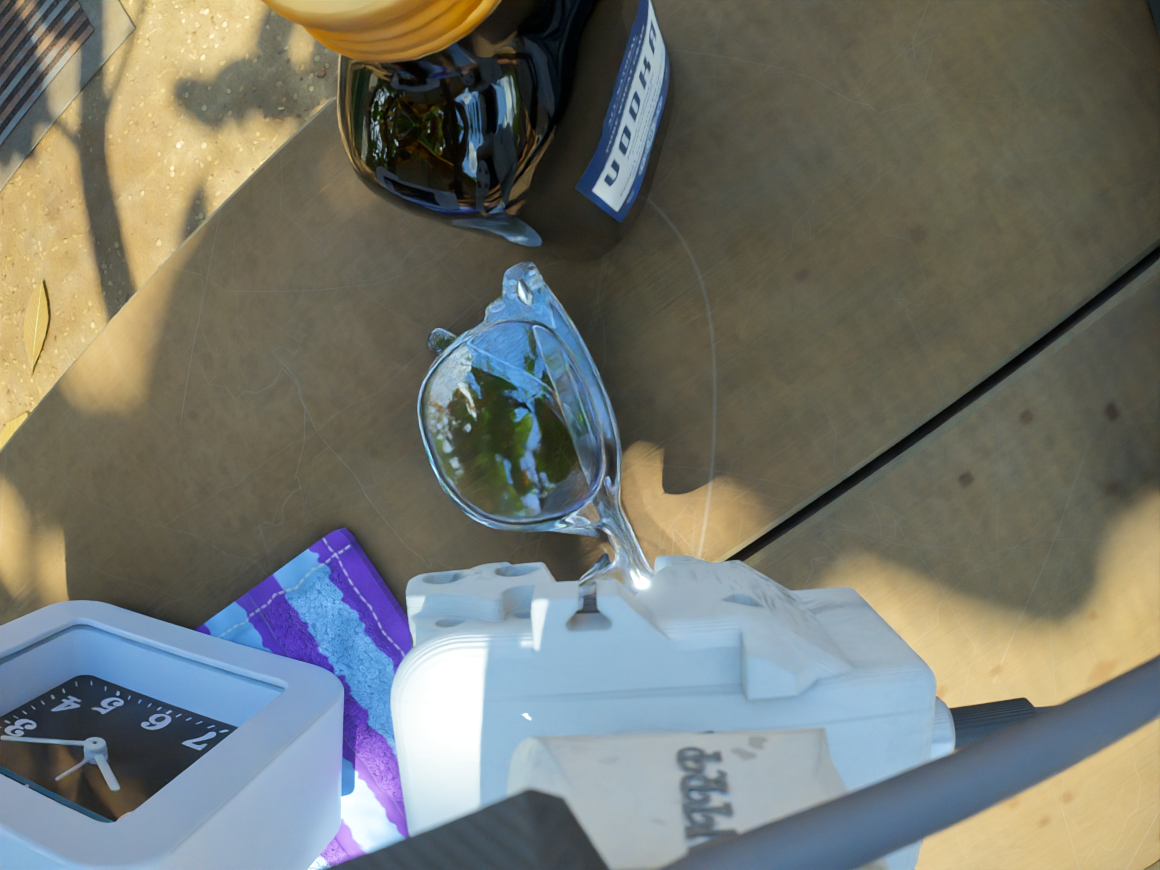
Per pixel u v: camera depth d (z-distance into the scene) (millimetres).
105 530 260
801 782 52
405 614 238
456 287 226
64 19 926
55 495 263
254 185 234
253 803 179
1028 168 193
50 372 991
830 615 112
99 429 256
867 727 92
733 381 214
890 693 92
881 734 92
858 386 208
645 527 223
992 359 201
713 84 206
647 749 58
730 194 209
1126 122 186
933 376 204
